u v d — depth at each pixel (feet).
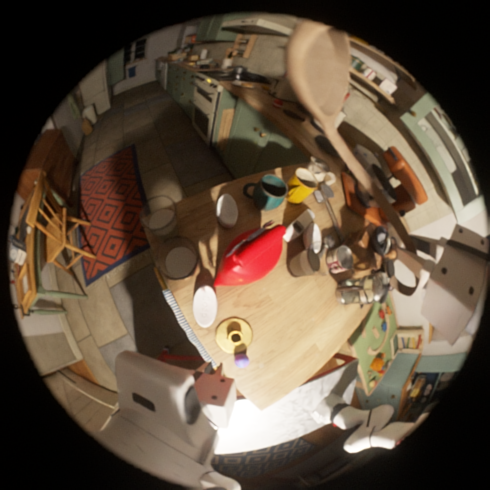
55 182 1.845
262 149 3.003
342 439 3.136
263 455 2.500
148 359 0.263
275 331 1.259
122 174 4.060
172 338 3.462
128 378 0.210
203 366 0.637
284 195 1.261
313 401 1.592
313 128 2.383
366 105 1.643
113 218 3.693
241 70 2.752
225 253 0.869
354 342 2.717
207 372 0.631
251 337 1.190
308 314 1.372
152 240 1.184
